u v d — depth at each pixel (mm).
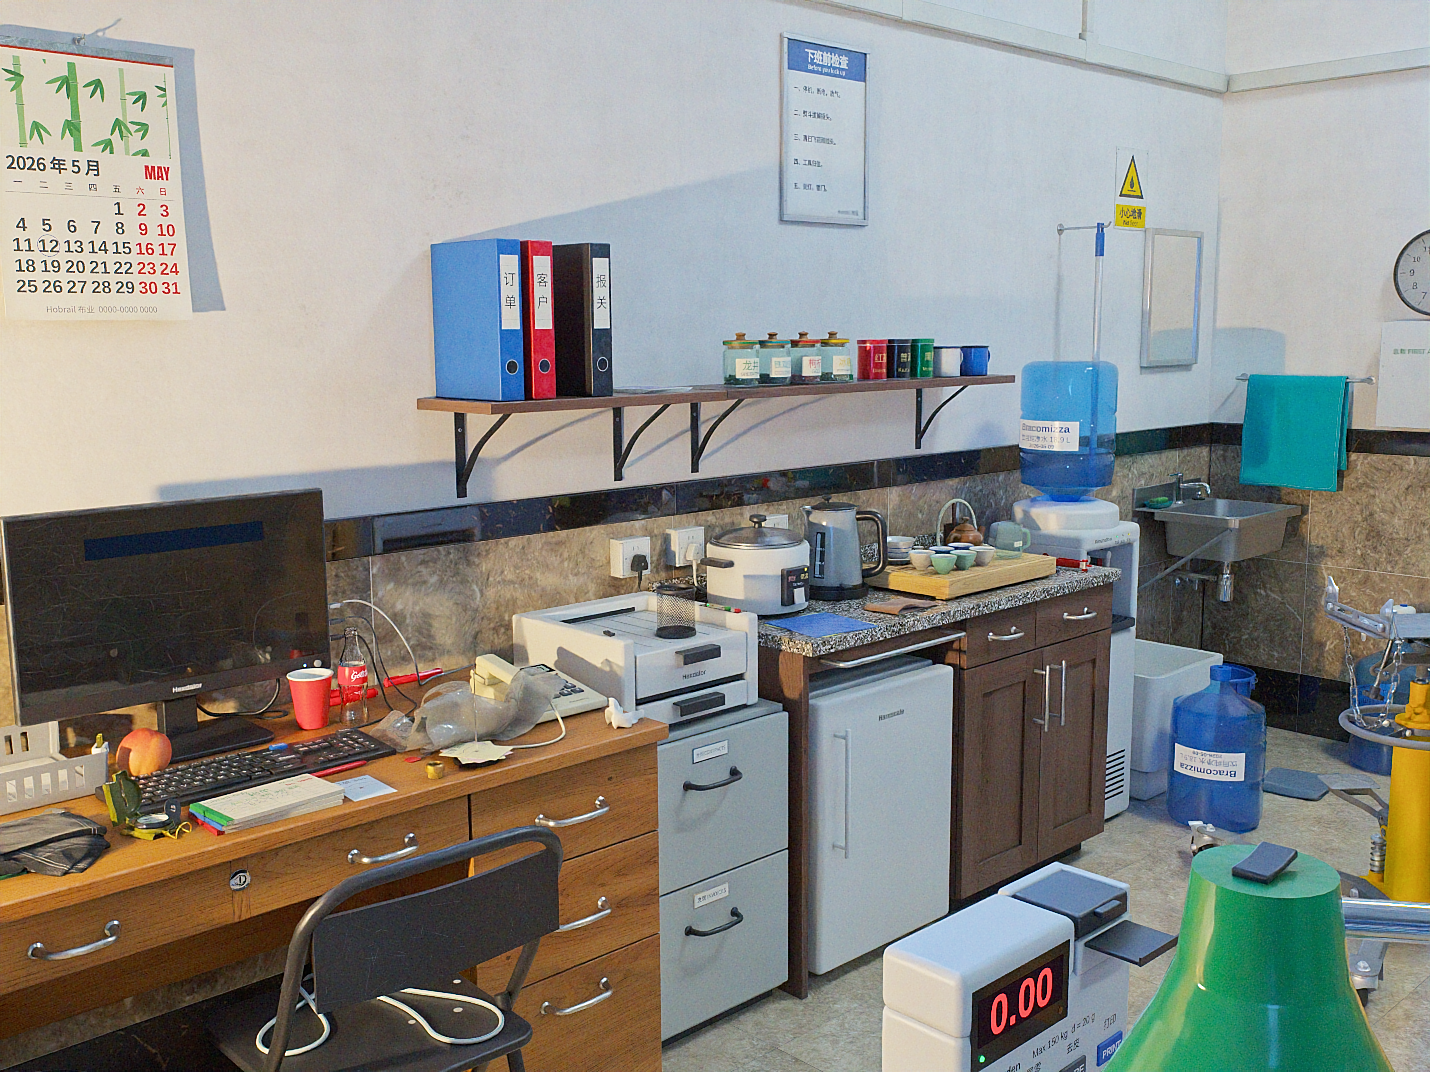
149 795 2063
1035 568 3519
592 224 3047
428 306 2785
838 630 2967
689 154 3219
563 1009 2354
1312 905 383
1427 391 4401
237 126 2479
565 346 2830
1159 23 4561
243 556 2404
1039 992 1153
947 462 3975
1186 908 407
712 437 3366
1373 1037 397
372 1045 1951
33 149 2233
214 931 2517
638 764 2459
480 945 1832
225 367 2510
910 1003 1118
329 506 2682
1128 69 4417
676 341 3253
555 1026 2391
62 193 2269
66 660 2218
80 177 2286
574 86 2974
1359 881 3384
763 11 3332
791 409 3547
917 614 3142
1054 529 3875
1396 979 3093
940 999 1095
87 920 1815
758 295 3422
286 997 1725
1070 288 4368
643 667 2672
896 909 3199
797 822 2963
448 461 2856
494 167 2858
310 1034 1983
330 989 1708
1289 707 4951
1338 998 387
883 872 3150
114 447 2390
